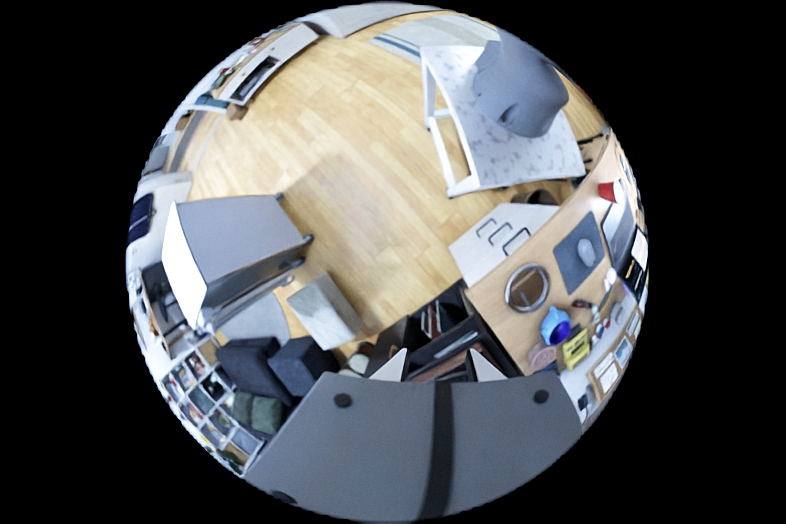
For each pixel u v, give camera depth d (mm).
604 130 537
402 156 1125
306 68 996
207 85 534
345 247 1337
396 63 925
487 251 688
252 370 1403
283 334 1655
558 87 144
